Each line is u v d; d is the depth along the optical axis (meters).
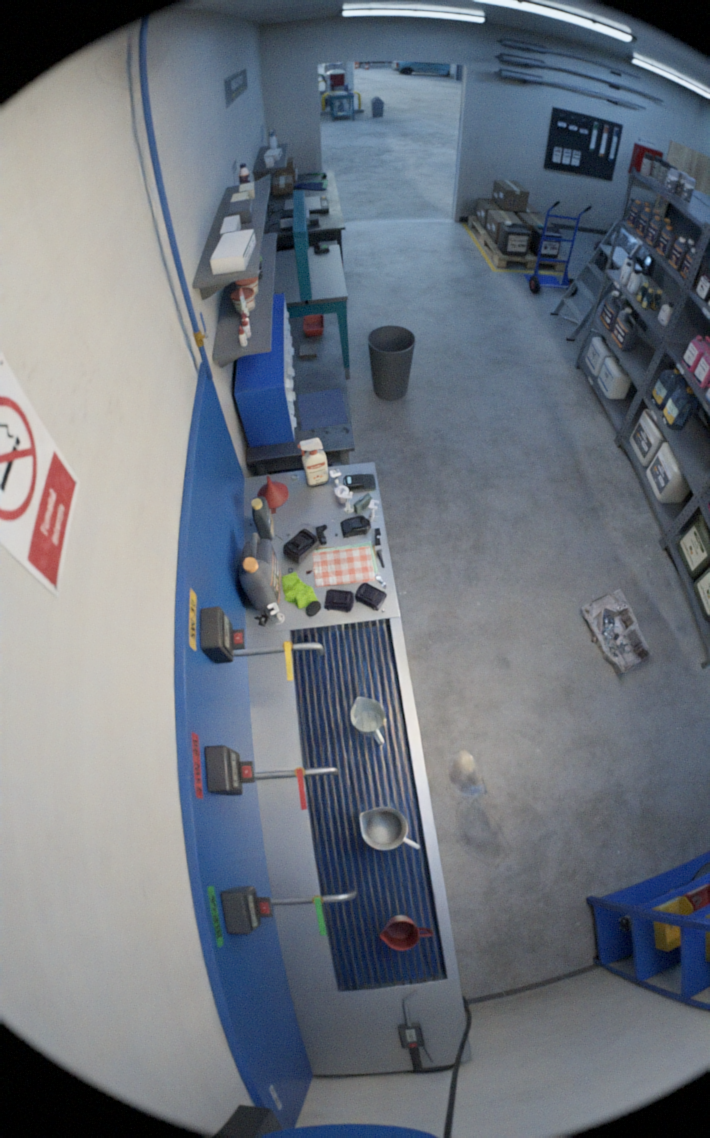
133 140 0.802
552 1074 0.885
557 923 2.128
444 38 2.923
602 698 2.738
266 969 1.143
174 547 1.288
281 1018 1.077
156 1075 0.367
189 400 1.527
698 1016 0.874
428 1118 0.713
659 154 4.121
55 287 0.628
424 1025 1.225
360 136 7.871
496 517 3.299
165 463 1.263
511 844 2.365
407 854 1.626
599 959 1.921
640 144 4.102
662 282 3.064
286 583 2.032
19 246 0.481
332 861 1.609
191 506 1.387
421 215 5.504
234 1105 0.497
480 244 5.116
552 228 4.565
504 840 2.377
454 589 3.058
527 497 3.379
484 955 2.058
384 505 3.330
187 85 1.083
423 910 1.522
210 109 1.504
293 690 1.841
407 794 1.733
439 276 4.694
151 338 1.154
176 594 1.248
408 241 5.093
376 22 2.658
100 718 0.741
